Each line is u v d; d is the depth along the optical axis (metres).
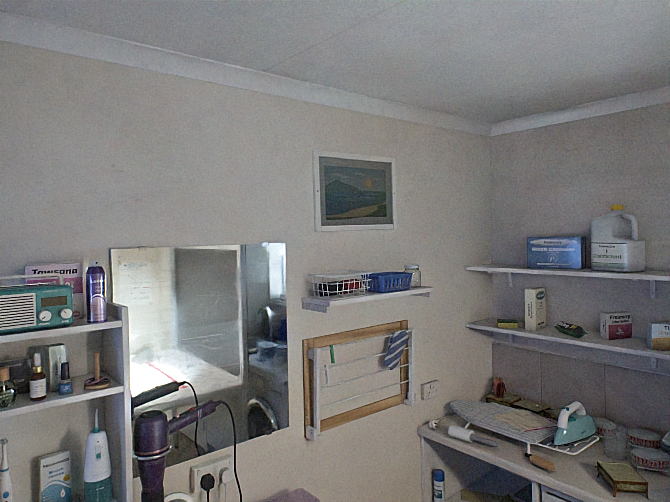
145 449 1.315
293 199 1.864
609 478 1.733
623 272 2.050
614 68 1.778
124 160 1.470
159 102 1.536
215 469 1.628
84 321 1.279
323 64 1.650
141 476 1.335
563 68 1.759
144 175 1.508
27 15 1.262
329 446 1.986
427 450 2.349
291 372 1.864
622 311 2.186
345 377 2.039
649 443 2.026
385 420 2.193
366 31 1.389
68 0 1.184
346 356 2.042
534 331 2.339
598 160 2.279
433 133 2.395
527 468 1.914
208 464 1.617
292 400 1.868
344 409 2.037
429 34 1.421
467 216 2.579
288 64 1.643
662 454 1.866
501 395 2.558
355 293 1.925
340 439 2.023
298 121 1.877
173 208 1.566
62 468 1.318
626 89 2.054
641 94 2.105
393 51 1.547
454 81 1.873
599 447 2.089
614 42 1.529
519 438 2.023
